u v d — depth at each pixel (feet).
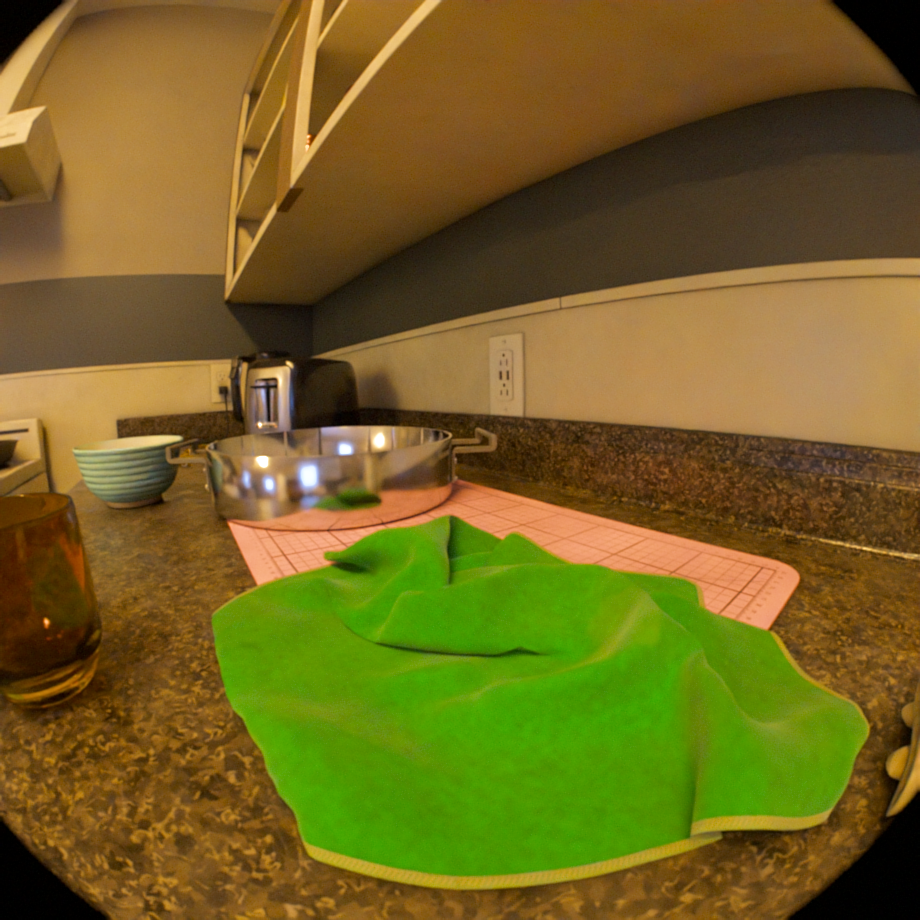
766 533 1.041
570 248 1.651
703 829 0.237
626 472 1.476
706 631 0.534
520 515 1.369
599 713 0.445
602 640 0.586
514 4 0.695
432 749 0.424
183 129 3.308
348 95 1.123
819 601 0.651
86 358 3.168
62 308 2.963
